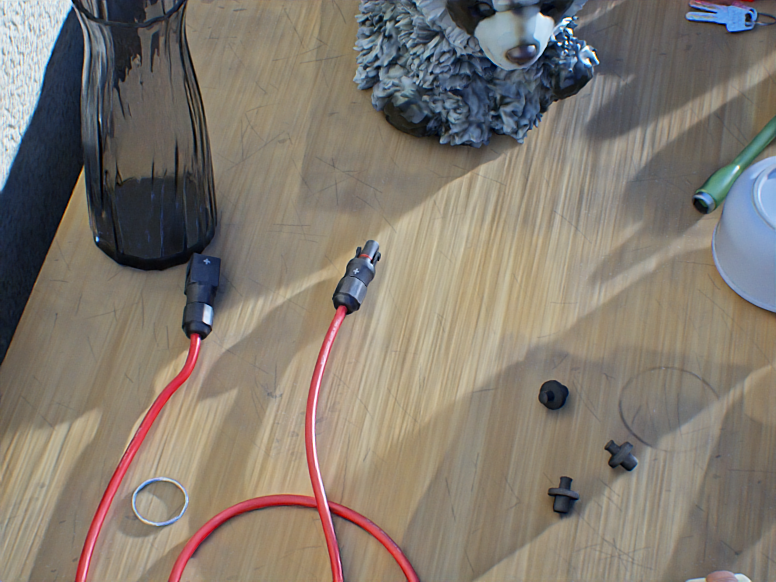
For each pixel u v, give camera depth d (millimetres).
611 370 1113
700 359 1120
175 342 1117
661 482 1064
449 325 1131
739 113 1251
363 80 1239
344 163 1212
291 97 1248
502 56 1099
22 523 1035
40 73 1211
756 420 1093
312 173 1205
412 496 1054
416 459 1069
